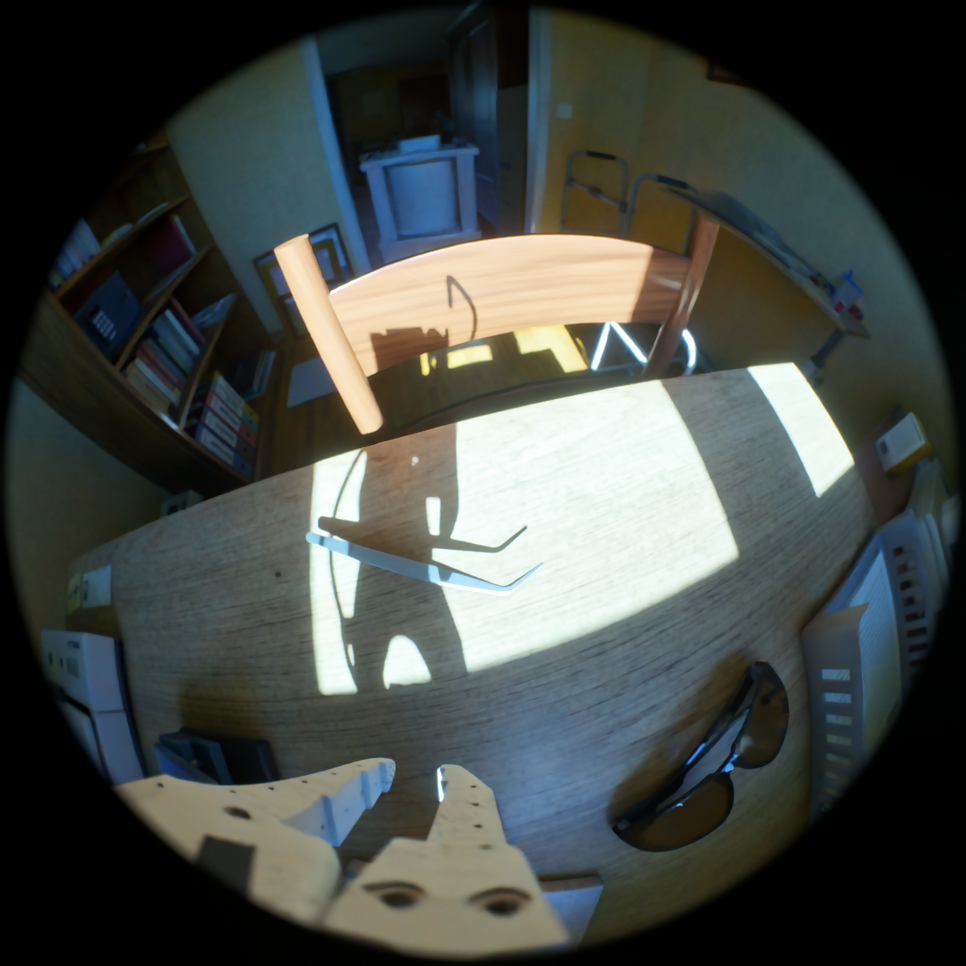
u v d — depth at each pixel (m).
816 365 0.503
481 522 0.194
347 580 0.180
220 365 1.199
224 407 0.863
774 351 0.803
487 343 1.344
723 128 0.377
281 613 0.169
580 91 0.567
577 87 0.546
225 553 0.187
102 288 0.264
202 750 0.094
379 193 0.767
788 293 0.621
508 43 0.469
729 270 0.845
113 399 0.388
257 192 0.712
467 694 0.150
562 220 1.214
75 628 0.127
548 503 0.198
